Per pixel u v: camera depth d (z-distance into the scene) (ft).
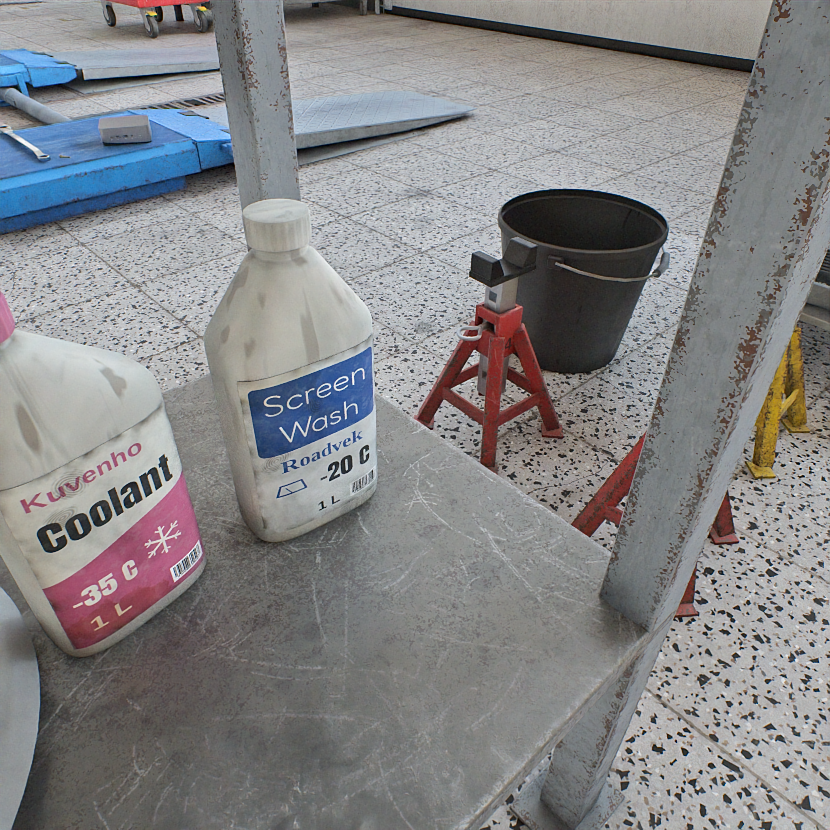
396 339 4.293
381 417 1.947
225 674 1.302
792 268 0.878
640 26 11.844
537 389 3.354
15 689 1.206
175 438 1.867
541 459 3.382
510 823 2.052
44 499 1.079
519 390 3.855
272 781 1.145
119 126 6.027
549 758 2.207
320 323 1.293
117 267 5.102
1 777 1.086
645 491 1.226
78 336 4.302
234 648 1.347
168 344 4.231
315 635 1.371
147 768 1.161
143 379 1.169
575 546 1.563
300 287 1.241
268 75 1.672
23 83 8.967
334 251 5.352
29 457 1.033
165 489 1.280
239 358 1.243
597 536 2.976
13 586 1.465
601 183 6.661
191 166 6.337
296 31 14.058
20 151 5.949
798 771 2.178
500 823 2.051
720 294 0.963
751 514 3.087
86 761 1.170
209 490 1.704
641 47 11.975
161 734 1.208
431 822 1.095
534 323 3.827
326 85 10.054
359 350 1.384
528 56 11.975
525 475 3.288
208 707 1.248
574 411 3.700
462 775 1.154
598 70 11.033
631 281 3.583
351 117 7.762
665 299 4.740
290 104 1.750
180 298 4.714
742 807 2.091
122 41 12.988
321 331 1.300
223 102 9.202
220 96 9.486
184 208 6.071
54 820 1.095
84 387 1.074
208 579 1.482
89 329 4.372
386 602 1.436
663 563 1.268
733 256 0.926
